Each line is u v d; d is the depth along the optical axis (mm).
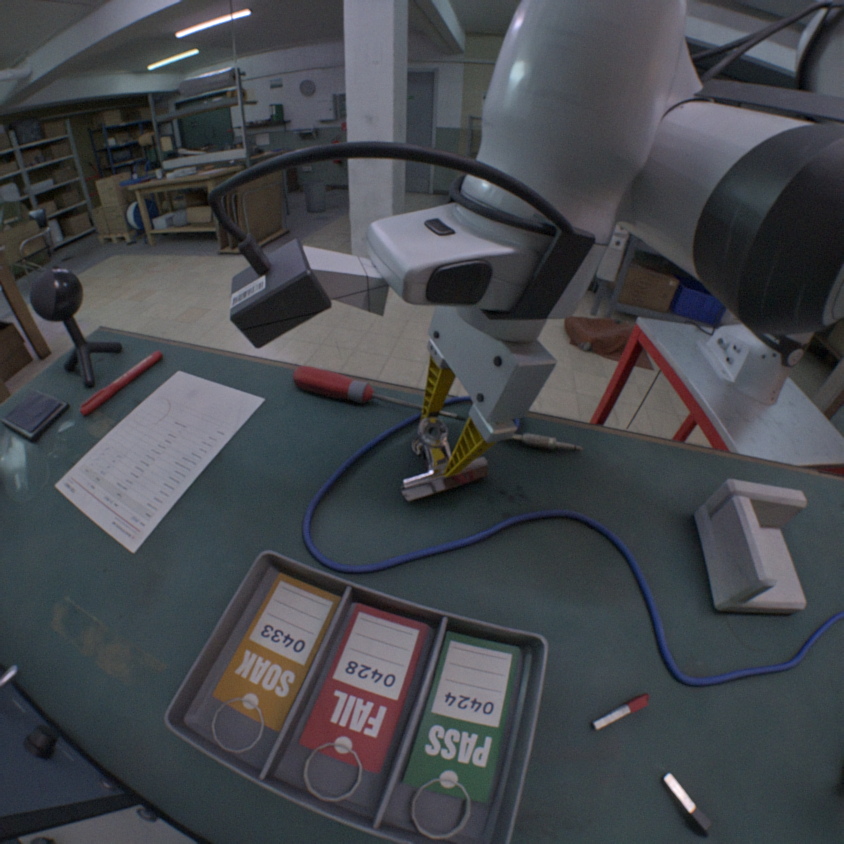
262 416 373
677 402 1629
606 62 95
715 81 113
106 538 252
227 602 224
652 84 98
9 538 234
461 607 225
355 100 1986
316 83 4815
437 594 234
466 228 167
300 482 310
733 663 159
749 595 167
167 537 260
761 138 83
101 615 201
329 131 5332
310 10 2984
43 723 119
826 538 213
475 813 120
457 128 4779
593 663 184
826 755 91
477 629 198
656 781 116
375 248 173
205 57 4406
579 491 297
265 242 3417
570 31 93
